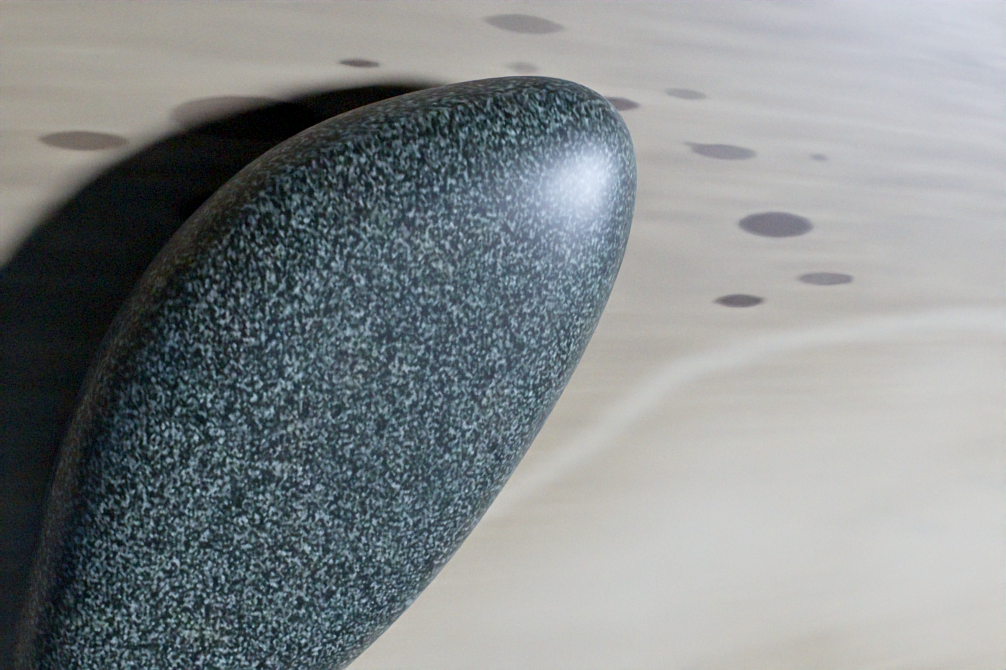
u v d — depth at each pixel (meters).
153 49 0.135
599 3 0.156
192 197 0.142
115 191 0.138
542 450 0.173
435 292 0.132
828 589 0.206
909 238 0.191
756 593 0.199
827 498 0.199
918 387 0.201
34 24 0.128
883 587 0.212
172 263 0.126
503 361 0.138
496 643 0.179
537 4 0.153
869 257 0.188
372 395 0.132
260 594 0.134
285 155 0.129
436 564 0.145
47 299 0.138
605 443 0.177
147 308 0.125
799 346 0.187
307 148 0.129
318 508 0.133
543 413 0.146
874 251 0.188
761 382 0.186
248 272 0.125
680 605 0.192
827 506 0.200
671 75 0.164
